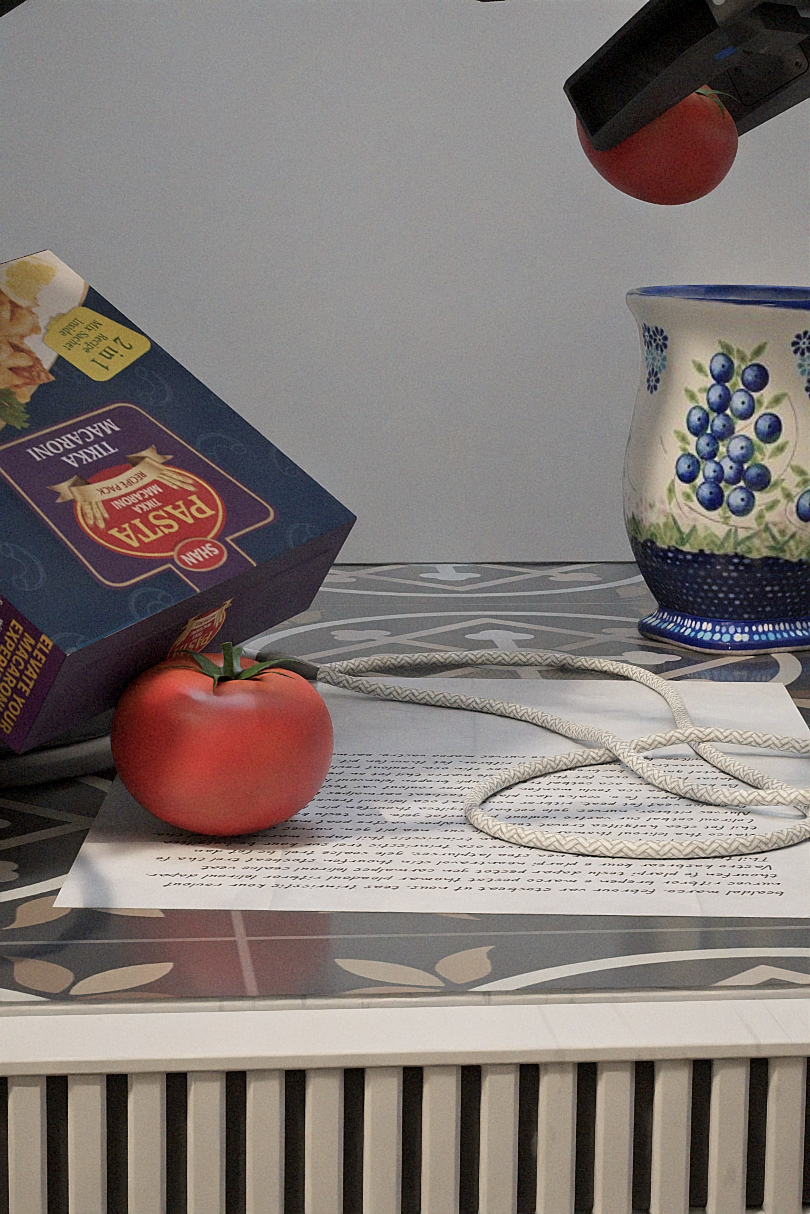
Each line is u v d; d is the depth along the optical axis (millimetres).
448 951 693
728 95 1051
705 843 778
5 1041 634
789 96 1069
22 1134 626
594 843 779
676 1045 638
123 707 787
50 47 1216
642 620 1104
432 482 1263
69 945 695
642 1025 649
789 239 1262
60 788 852
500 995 664
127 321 881
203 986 664
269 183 1235
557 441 1266
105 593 781
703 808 835
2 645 768
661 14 991
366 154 1237
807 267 1265
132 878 754
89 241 1230
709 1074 644
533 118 1242
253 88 1227
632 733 933
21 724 773
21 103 1218
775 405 1048
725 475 1049
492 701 958
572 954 692
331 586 1208
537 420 1263
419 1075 636
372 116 1235
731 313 1039
